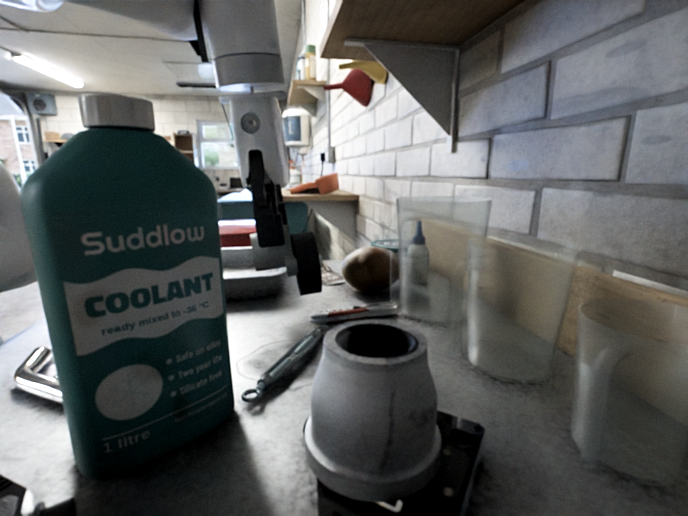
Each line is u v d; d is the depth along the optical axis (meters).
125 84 6.069
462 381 0.327
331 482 0.187
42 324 0.452
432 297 0.549
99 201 0.190
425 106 0.638
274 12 0.378
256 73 0.372
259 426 0.269
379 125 1.119
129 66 5.056
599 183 0.371
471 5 0.470
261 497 0.210
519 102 0.480
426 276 0.613
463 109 0.621
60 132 6.672
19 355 0.375
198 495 0.211
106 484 0.219
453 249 0.612
